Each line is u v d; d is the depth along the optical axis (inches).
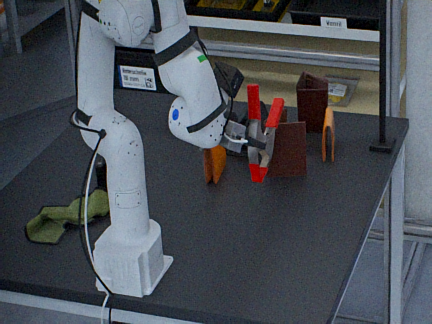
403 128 100.81
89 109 76.53
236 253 81.74
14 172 153.87
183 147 98.67
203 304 75.74
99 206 86.96
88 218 86.50
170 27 74.05
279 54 111.04
